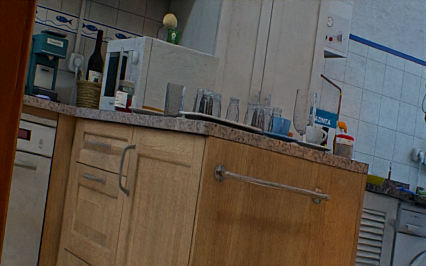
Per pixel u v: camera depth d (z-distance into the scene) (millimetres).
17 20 750
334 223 2689
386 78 5127
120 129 3082
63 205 3559
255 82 3959
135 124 2916
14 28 749
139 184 2857
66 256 3437
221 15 3855
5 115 748
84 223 3297
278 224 2584
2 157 749
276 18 4001
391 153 5171
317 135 2721
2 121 747
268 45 3986
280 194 2583
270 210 2568
